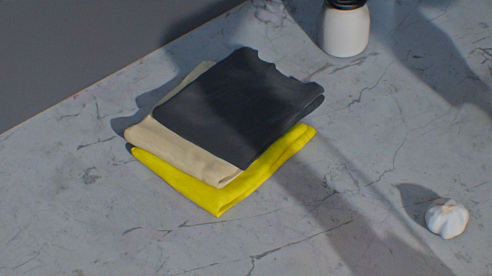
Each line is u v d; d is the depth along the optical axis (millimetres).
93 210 1536
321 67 1701
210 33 1749
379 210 1531
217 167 1543
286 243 1498
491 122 1628
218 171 1534
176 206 1539
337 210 1532
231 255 1487
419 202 1539
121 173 1576
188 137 1575
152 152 1564
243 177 1555
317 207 1535
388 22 1760
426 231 1508
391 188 1554
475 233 1505
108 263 1481
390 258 1481
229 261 1481
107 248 1496
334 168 1578
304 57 1714
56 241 1504
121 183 1565
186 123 1582
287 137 1584
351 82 1680
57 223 1523
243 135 1574
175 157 1550
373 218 1523
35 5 1528
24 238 1508
